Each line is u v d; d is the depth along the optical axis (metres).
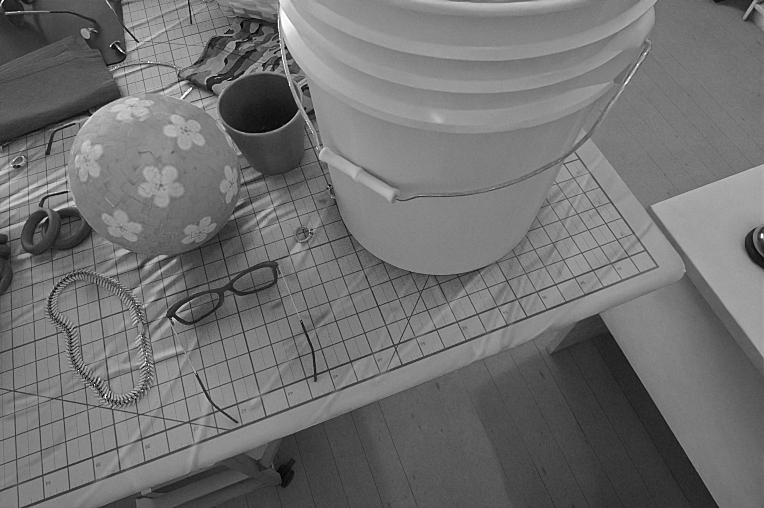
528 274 0.608
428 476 1.366
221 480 1.218
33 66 0.774
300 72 0.765
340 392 0.545
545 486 1.347
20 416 0.538
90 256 0.632
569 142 0.456
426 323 0.581
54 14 0.866
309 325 0.582
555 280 0.604
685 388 0.978
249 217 0.656
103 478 0.506
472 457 1.387
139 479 0.506
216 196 0.542
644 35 0.351
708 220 0.861
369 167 0.457
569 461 1.376
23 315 0.595
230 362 0.563
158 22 0.851
